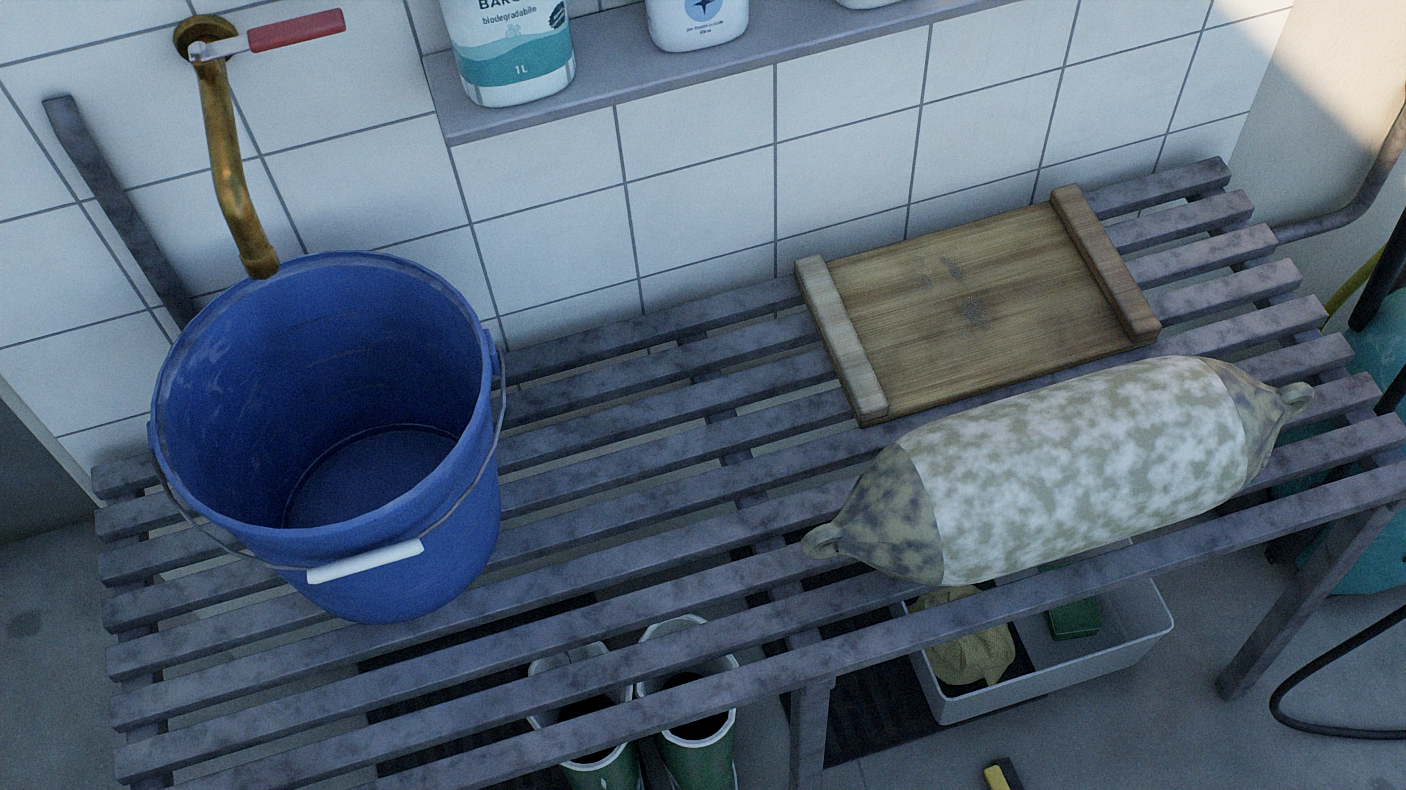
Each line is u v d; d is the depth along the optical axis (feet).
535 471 5.593
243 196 3.136
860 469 6.452
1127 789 5.838
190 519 3.598
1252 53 4.720
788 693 6.115
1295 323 4.619
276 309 3.991
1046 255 4.767
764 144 4.351
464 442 3.554
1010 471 3.840
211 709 6.212
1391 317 5.260
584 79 3.572
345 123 3.766
